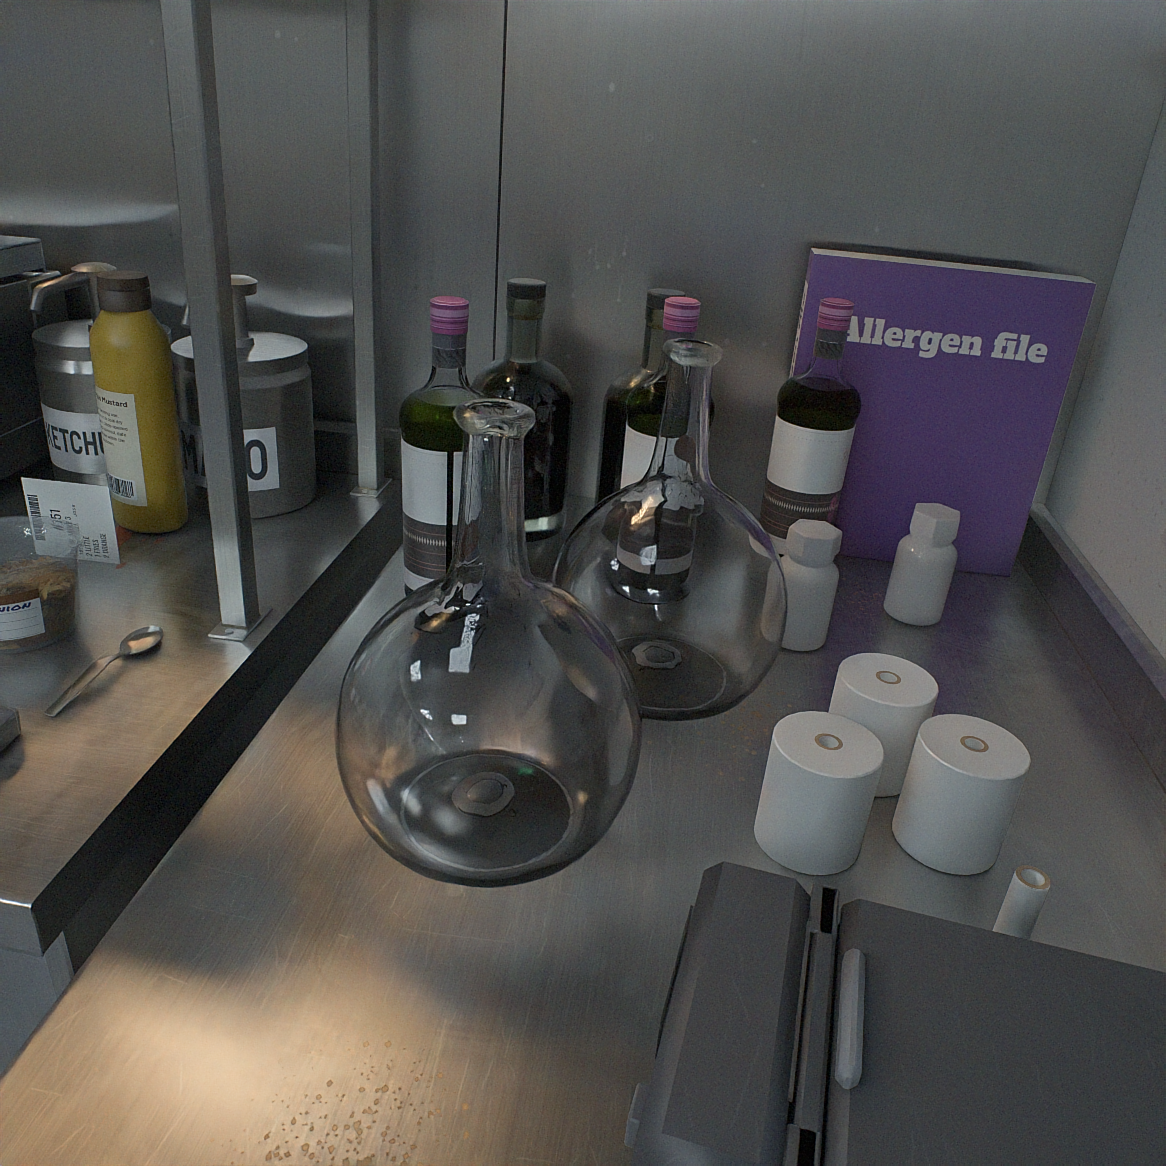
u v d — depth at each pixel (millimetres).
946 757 593
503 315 1078
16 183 1090
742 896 403
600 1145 435
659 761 699
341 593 996
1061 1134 318
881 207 973
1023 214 956
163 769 669
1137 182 928
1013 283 905
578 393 1105
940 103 924
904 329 938
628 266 1035
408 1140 431
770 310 1034
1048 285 901
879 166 956
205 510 1026
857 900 412
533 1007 501
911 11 893
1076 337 917
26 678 733
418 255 1062
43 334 998
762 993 359
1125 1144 315
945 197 960
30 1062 449
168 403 928
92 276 980
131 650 778
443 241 1052
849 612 934
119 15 994
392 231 1055
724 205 994
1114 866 630
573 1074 467
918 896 594
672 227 1011
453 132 1000
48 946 557
